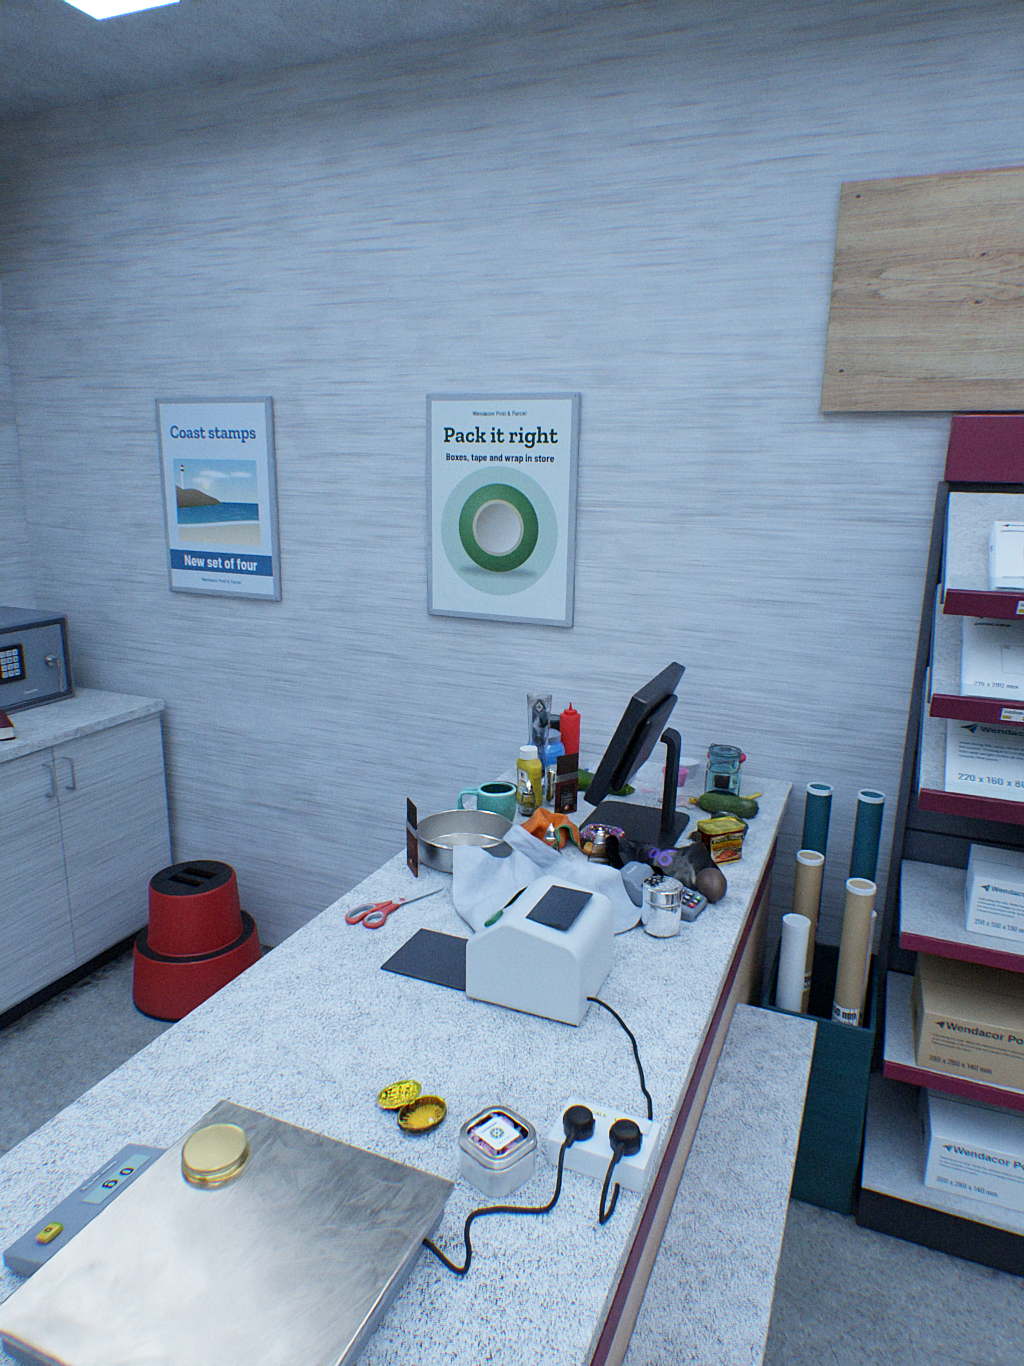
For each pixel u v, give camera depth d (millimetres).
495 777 2750
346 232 2559
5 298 3111
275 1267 872
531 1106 1173
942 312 2013
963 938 1921
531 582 2545
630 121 2203
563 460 2432
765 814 2159
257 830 3179
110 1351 788
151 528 3074
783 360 2182
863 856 2204
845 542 2215
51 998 2942
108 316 2953
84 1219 946
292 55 2458
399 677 2809
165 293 2846
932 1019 1967
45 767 2753
